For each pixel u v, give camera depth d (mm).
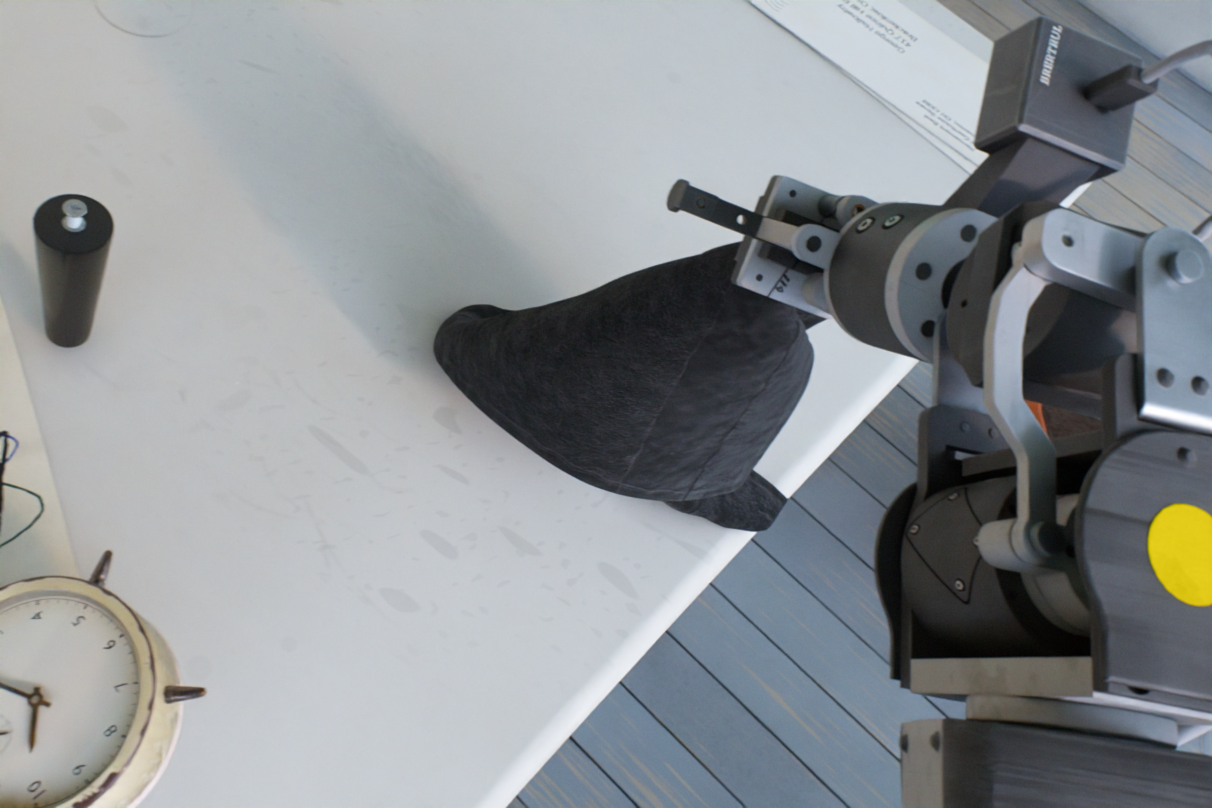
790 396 695
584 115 951
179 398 746
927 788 400
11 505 688
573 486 778
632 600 747
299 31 926
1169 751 374
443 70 940
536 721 695
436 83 932
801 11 1069
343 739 665
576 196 906
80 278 684
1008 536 392
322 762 657
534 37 982
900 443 1840
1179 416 393
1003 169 475
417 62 938
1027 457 394
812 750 1558
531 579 739
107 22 886
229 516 715
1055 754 374
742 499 794
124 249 792
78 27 878
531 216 886
